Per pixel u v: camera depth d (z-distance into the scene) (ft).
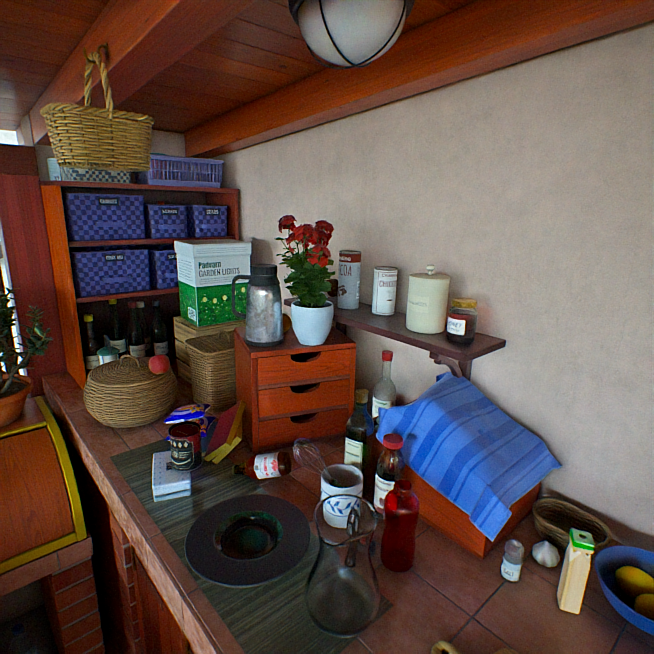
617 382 3.268
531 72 3.369
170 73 4.422
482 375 4.107
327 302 4.558
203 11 2.435
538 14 2.888
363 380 5.344
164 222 6.123
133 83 3.539
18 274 5.775
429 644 2.591
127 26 2.868
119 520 3.879
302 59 4.164
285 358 4.317
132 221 5.831
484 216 3.840
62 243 5.310
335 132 5.027
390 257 4.713
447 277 3.923
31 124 5.616
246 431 4.732
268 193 6.199
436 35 3.450
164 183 6.015
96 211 5.515
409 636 2.635
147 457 4.351
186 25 2.591
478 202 3.861
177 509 3.639
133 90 3.707
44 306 6.053
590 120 3.129
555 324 3.535
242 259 5.882
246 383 4.510
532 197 3.511
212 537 3.212
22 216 5.666
